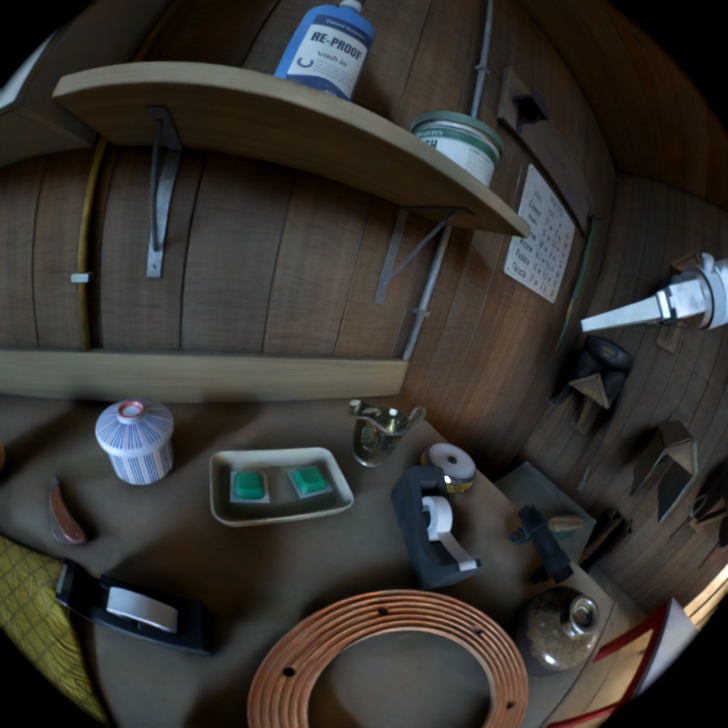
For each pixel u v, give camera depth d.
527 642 0.120
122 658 0.056
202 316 0.378
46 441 0.197
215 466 0.296
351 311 0.501
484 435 1.111
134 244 0.278
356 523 0.289
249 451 0.326
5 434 0.146
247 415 0.425
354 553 0.249
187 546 0.196
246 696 0.078
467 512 0.334
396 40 0.257
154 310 0.334
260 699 0.073
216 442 0.347
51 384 0.254
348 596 0.198
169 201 0.274
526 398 1.205
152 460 0.225
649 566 0.550
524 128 0.442
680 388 0.692
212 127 0.187
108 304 0.290
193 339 0.385
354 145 0.214
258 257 0.380
